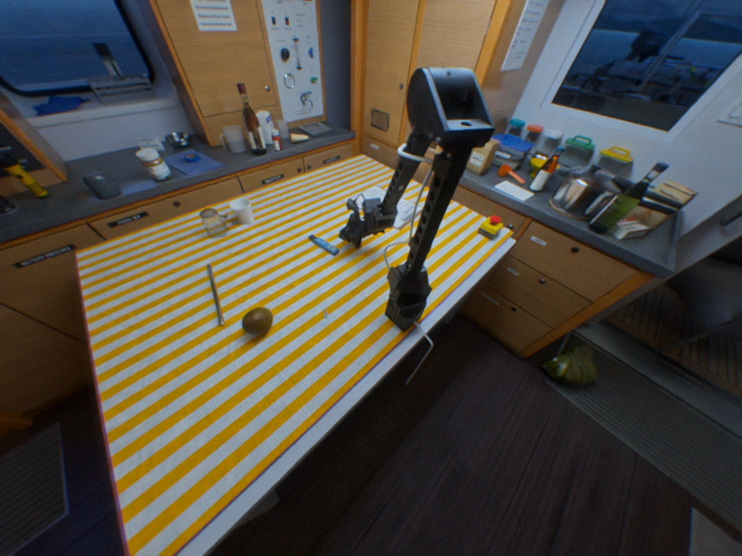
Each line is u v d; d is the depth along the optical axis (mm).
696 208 1006
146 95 1200
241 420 517
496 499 1057
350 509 1014
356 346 643
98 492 1005
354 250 895
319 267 829
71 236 870
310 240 920
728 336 1330
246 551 919
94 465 1062
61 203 872
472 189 1153
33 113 994
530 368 1465
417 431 1217
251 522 973
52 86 1699
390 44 1090
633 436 1244
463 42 887
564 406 1328
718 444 1234
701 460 1184
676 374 1477
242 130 1312
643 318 1759
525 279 1184
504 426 1250
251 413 527
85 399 1233
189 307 697
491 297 1399
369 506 1023
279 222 985
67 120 1021
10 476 1020
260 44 1146
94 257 808
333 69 1692
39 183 924
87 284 733
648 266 810
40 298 910
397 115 1252
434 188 397
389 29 1060
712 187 948
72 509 966
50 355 1046
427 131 340
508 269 1226
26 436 1116
